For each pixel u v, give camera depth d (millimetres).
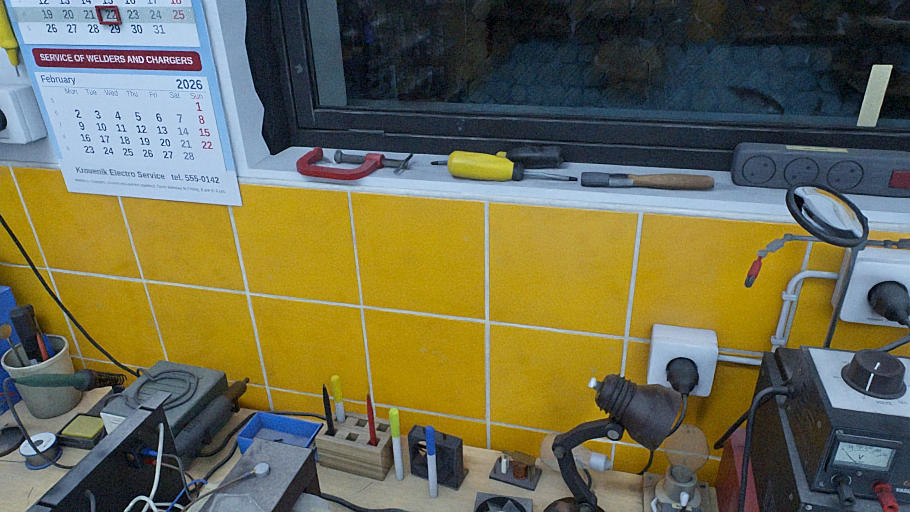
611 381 735
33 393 1078
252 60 940
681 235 828
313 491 743
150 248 1076
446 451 917
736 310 857
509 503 898
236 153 953
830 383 605
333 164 967
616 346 931
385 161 935
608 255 868
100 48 916
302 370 1118
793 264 808
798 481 614
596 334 932
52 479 988
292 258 1009
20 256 1167
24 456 1033
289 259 1011
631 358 934
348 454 961
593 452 949
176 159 970
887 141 826
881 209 764
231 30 890
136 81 924
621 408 727
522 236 887
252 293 1066
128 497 779
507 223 884
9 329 1018
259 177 962
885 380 579
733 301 852
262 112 985
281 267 1023
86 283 1156
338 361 1086
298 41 967
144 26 880
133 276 1117
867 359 599
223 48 879
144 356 1208
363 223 944
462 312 973
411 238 935
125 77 925
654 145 910
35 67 960
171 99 923
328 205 946
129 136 972
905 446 553
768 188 833
